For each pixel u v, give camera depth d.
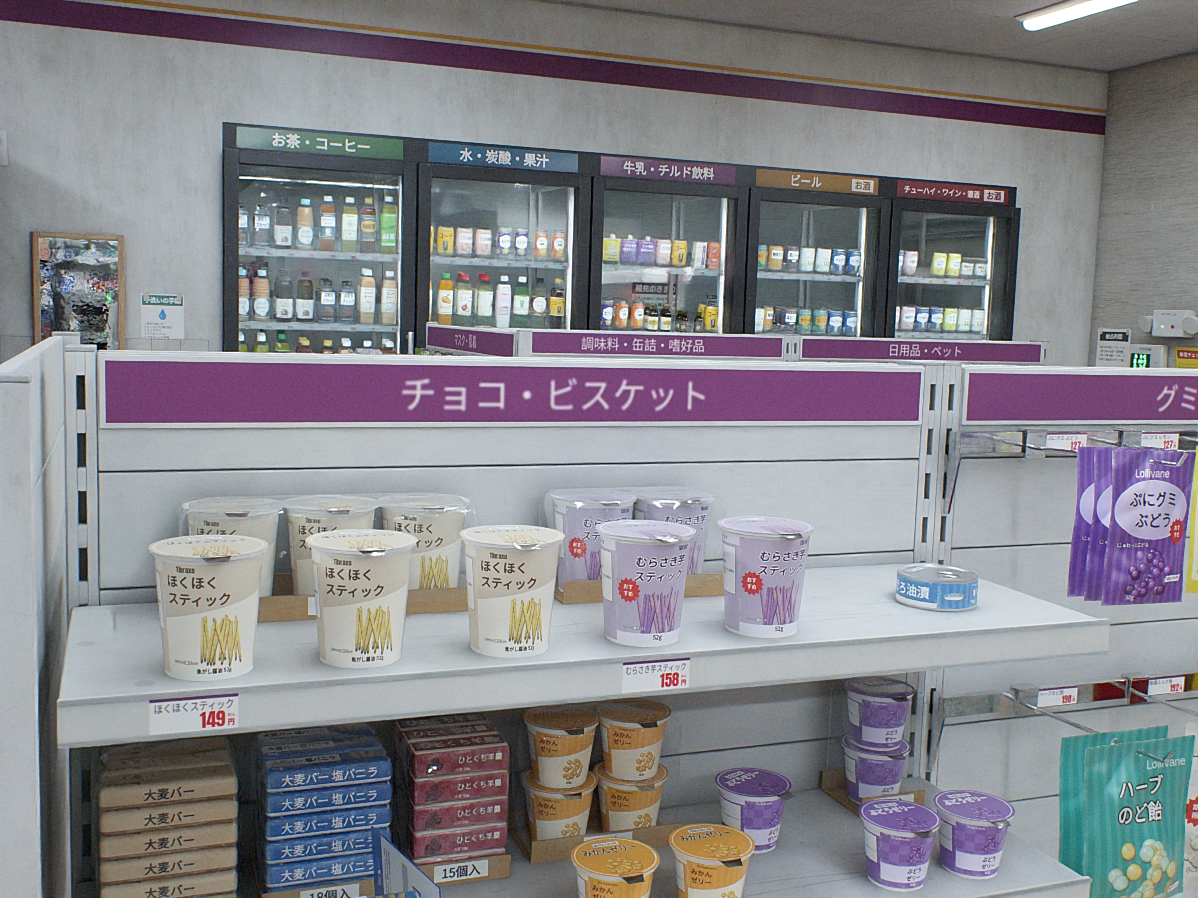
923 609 1.168
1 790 0.679
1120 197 5.894
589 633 1.042
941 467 1.390
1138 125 5.786
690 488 1.234
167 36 4.429
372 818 1.072
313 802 1.051
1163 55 5.566
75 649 0.945
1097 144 5.977
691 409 1.266
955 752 1.442
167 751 1.074
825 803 1.330
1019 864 1.199
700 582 1.185
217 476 1.107
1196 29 5.068
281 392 1.116
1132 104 5.819
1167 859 1.278
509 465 1.211
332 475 1.144
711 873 1.052
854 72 5.453
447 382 1.170
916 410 1.366
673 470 1.270
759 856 1.196
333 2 4.624
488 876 1.128
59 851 1.276
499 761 1.121
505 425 1.196
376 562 0.911
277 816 1.048
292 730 1.135
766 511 1.315
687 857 1.055
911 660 1.067
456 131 4.845
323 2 4.611
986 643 1.094
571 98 4.999
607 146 5.077
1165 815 1.282
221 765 1.046
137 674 0.890
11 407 0.660
